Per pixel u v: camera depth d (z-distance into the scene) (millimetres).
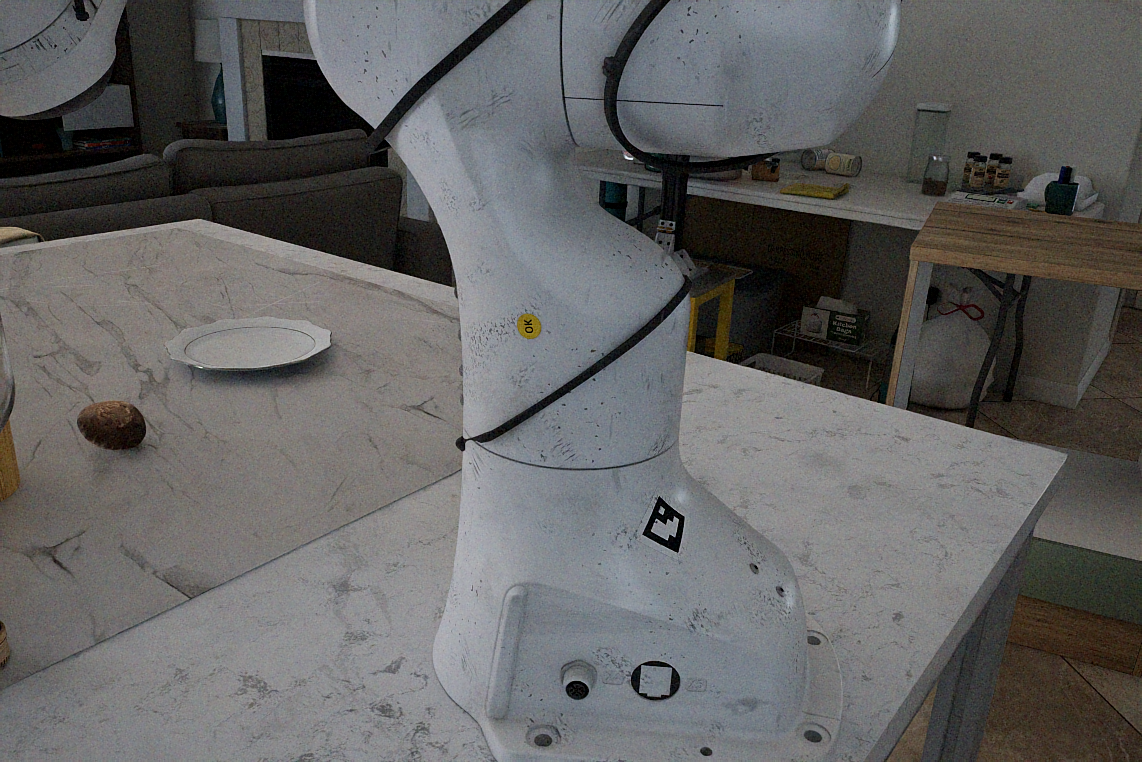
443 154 398
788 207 3044
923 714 1862
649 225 4268
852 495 728
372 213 2810
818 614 579
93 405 735
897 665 535
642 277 420
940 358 3273
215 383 881
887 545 659
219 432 782
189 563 599
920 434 843
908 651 548
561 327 409
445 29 377
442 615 561
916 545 661
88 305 1084
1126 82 3075
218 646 526
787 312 3919
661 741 458
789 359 3437
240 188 2470
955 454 806
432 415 833
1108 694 1943
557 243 408
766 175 3270
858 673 527
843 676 524
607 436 430
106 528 634
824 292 3813
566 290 405
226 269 1254
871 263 3723
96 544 615
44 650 514
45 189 2104
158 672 503
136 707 478
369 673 510
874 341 3798
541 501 441
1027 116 3268
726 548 469
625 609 443
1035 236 2031
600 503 440
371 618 556
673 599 445
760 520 685
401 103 396
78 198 2160
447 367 946
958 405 3325
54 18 560
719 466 765
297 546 623
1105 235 2074
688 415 861
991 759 1754
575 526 442
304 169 2702
